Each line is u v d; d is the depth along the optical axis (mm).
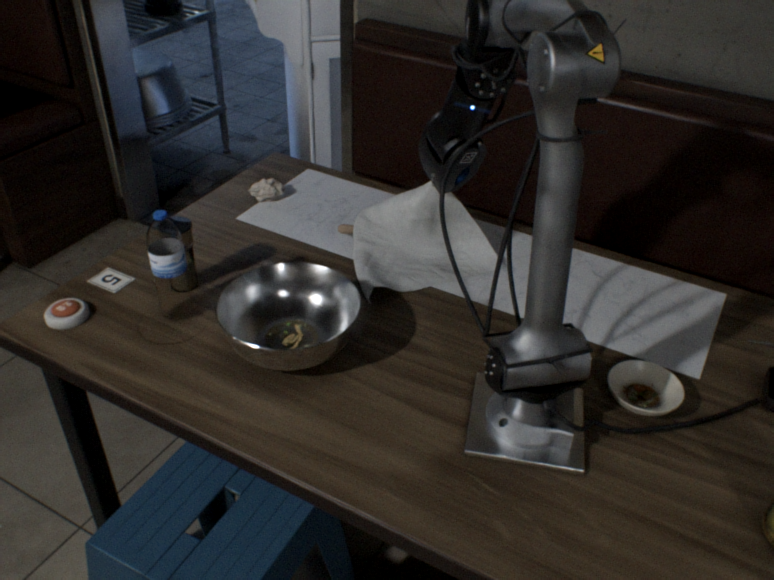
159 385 989
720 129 1402
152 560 1087
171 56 4075
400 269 1221
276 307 1103
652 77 1490
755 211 1449
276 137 3277
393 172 1847
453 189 1157
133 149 2542
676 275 1237
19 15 2253
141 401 964
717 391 1013
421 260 1245
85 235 2574
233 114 3465
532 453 902
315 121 2297
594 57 688
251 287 1083
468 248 1249
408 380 1012
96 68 2340
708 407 988
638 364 1017
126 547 1104
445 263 1239
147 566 1079
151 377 1001
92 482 1276
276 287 1105
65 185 2430
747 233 1480
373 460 896
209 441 920
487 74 900
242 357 1039
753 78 1411
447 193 1189
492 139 1658
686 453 921
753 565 796
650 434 945
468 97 982
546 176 760
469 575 790
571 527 828
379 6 1729
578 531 824
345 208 1379
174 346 1053
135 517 1146
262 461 890
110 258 1226
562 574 780
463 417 959
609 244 1648
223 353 1045
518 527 826
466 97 983
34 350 1039
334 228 1321
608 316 1138
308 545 1183
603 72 695
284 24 2139
